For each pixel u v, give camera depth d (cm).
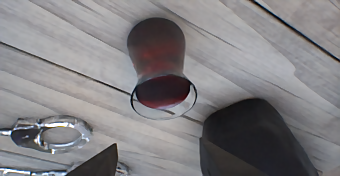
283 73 42.9
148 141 49.9
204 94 43.9
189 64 39.8
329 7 36.5
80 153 49.9
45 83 39.2
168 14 34.5
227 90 43.9
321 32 38.9
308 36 39.1
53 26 33.9
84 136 45.3
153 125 47.3
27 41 34.8
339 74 44.3
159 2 33.4
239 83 43.2
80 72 38.6
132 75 39.9
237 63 40.6
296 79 44.0
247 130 39.3
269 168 35.8
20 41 34.7
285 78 43.6
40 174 51.5
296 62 41.8
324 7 36.4
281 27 37.6
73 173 15.6
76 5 32.5
